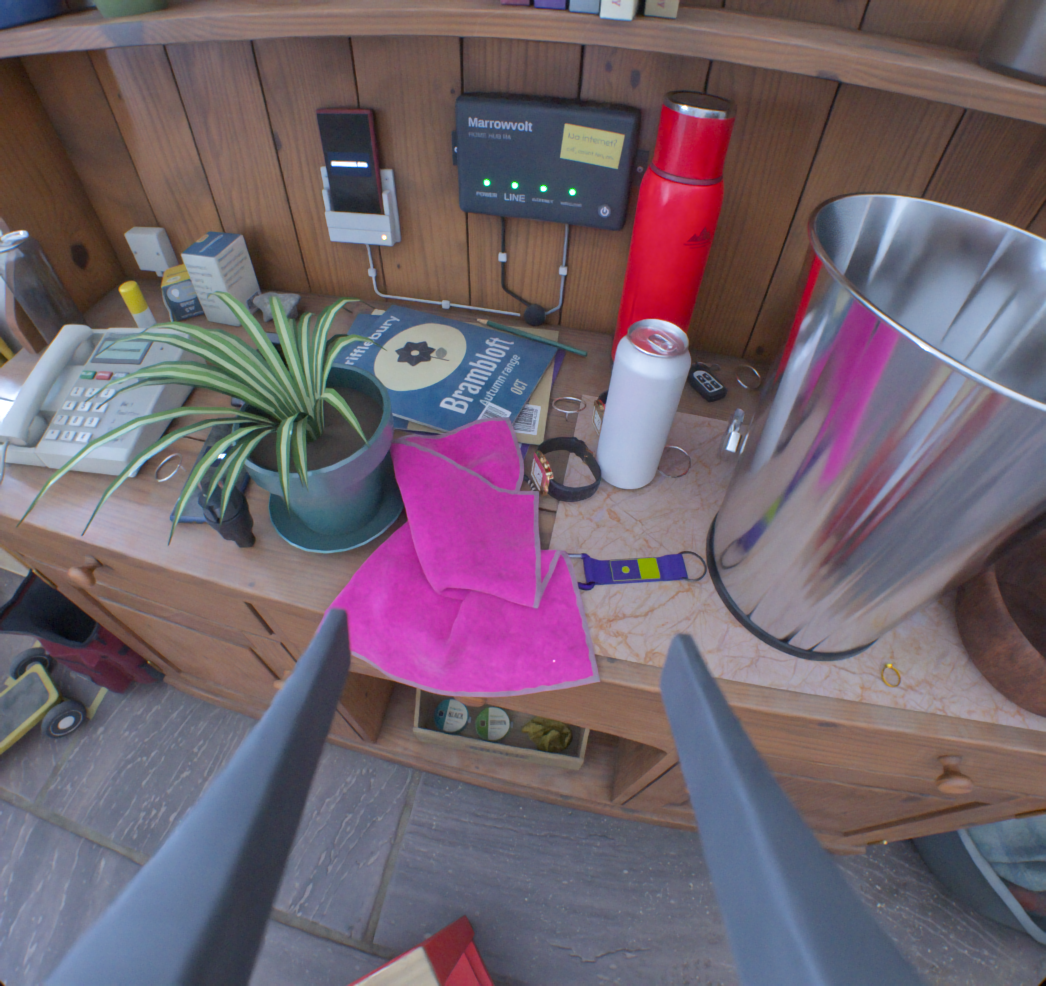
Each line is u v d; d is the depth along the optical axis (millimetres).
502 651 452
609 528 536
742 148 520
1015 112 305
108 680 1103
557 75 508
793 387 325
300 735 79
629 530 535
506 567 480
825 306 278
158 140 640
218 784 66
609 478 559
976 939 921
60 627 1195
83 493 547
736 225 584
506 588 463
